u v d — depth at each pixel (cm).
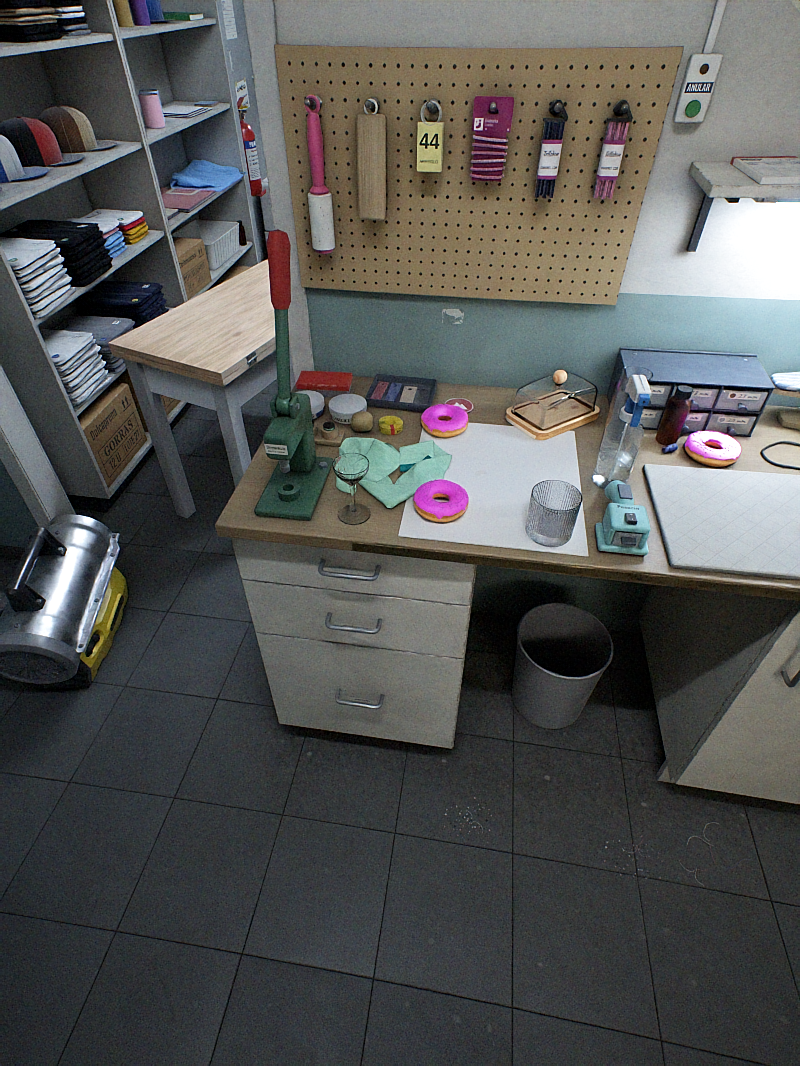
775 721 127.9
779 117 105.8
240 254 343.5
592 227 119.4
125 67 226.4
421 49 105.3
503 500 114.4
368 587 119.5
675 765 152.3
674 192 115.1
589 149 111.1
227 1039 125.1
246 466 208.4
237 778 164.3
